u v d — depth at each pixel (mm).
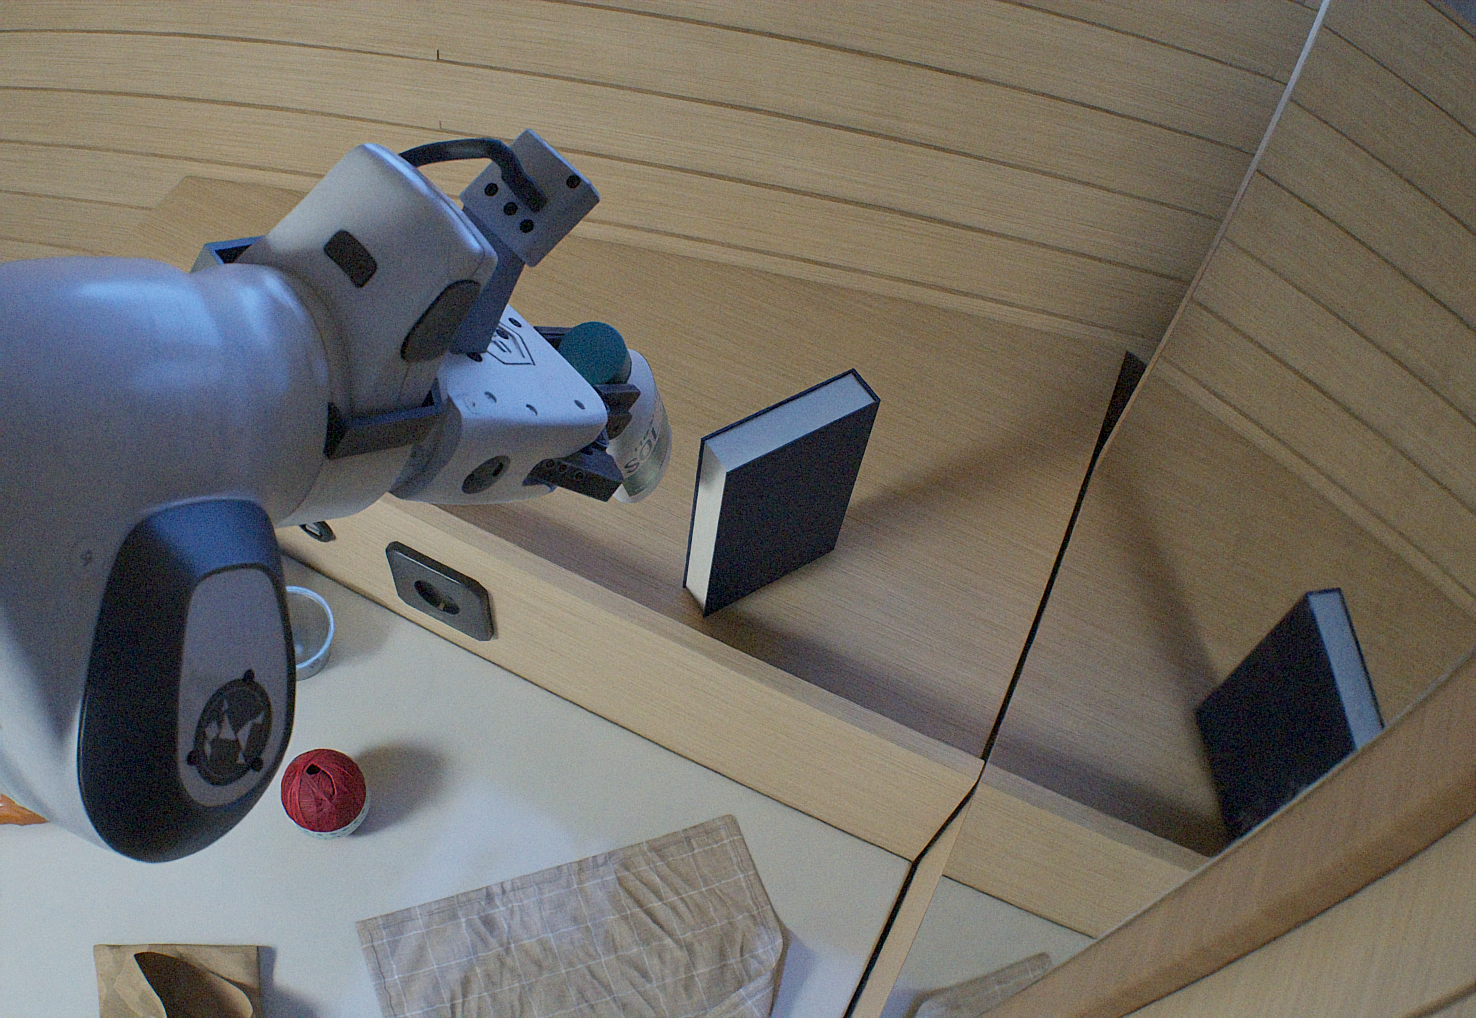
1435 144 257
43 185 1100
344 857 889
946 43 837
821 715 799
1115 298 988
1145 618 428
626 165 980
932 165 924
